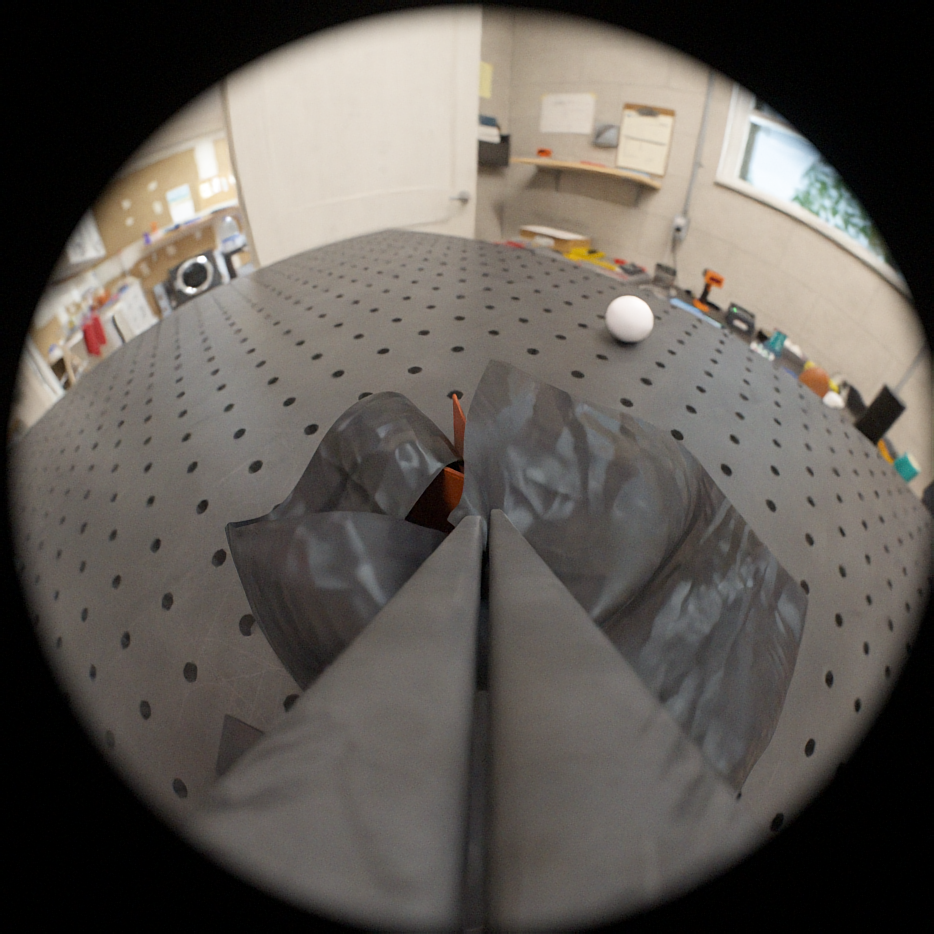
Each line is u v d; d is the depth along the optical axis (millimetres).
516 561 64
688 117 512
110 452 196
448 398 234
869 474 208
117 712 71
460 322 317
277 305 384
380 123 621
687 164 670
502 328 311
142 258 1875
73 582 109
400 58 429
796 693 95
